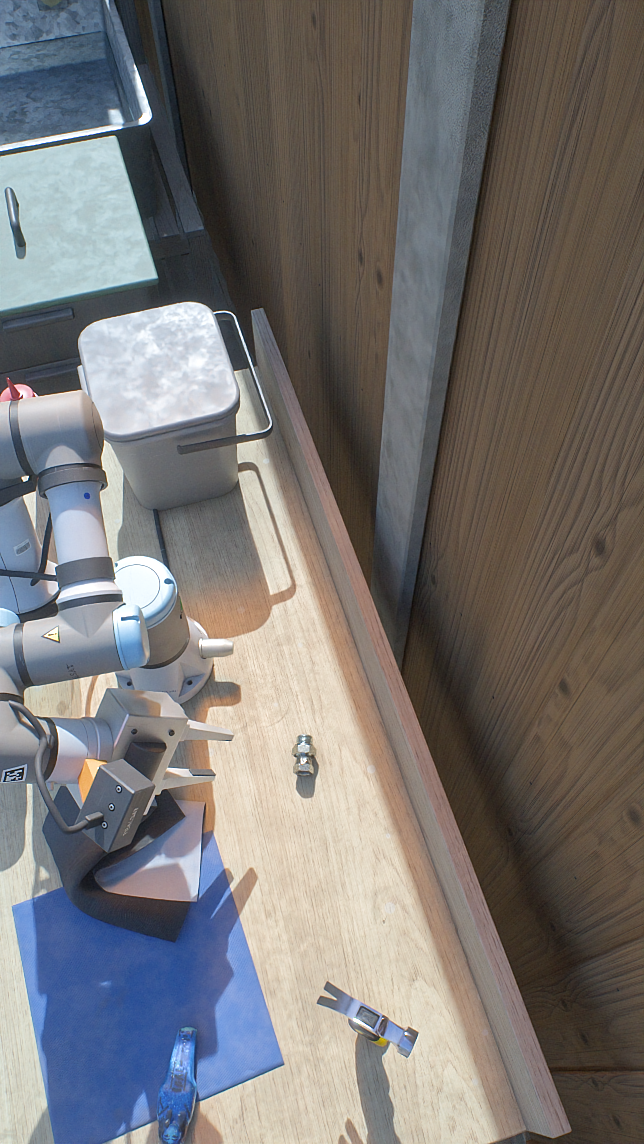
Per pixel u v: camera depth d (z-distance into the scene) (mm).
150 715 851
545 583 719
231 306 2431
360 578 1066
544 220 555
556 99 518
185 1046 899
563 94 511
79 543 820
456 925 959
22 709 784
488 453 762
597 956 856
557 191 531
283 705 1109
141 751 844
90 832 780
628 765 666
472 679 1031
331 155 1007
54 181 1597
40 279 1463
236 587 1199
